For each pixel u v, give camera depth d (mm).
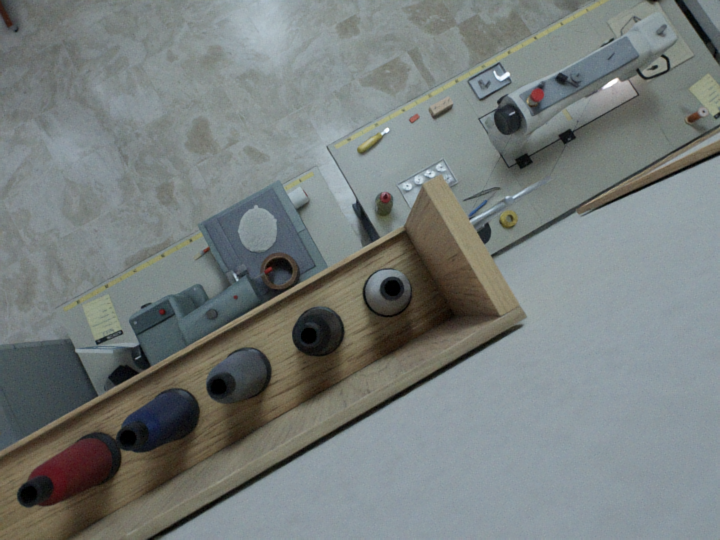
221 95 2155
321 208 1318
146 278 1296
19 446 361
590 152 1336
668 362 119
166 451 368
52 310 2043
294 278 1142
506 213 1300
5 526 361
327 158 2120
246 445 313
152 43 2184
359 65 2171
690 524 67
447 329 321
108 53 2179
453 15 2199
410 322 379
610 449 96
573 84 1102
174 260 1302
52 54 2178
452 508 108
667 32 1124
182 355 369
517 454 116
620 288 218
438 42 2184
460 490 114
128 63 2173
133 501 358
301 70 2169
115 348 1094
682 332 132
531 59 1369
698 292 156
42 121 2141
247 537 167
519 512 92
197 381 374
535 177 1328
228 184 2107
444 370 256
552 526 83
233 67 2170
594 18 1383
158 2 2208
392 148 1338
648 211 438
